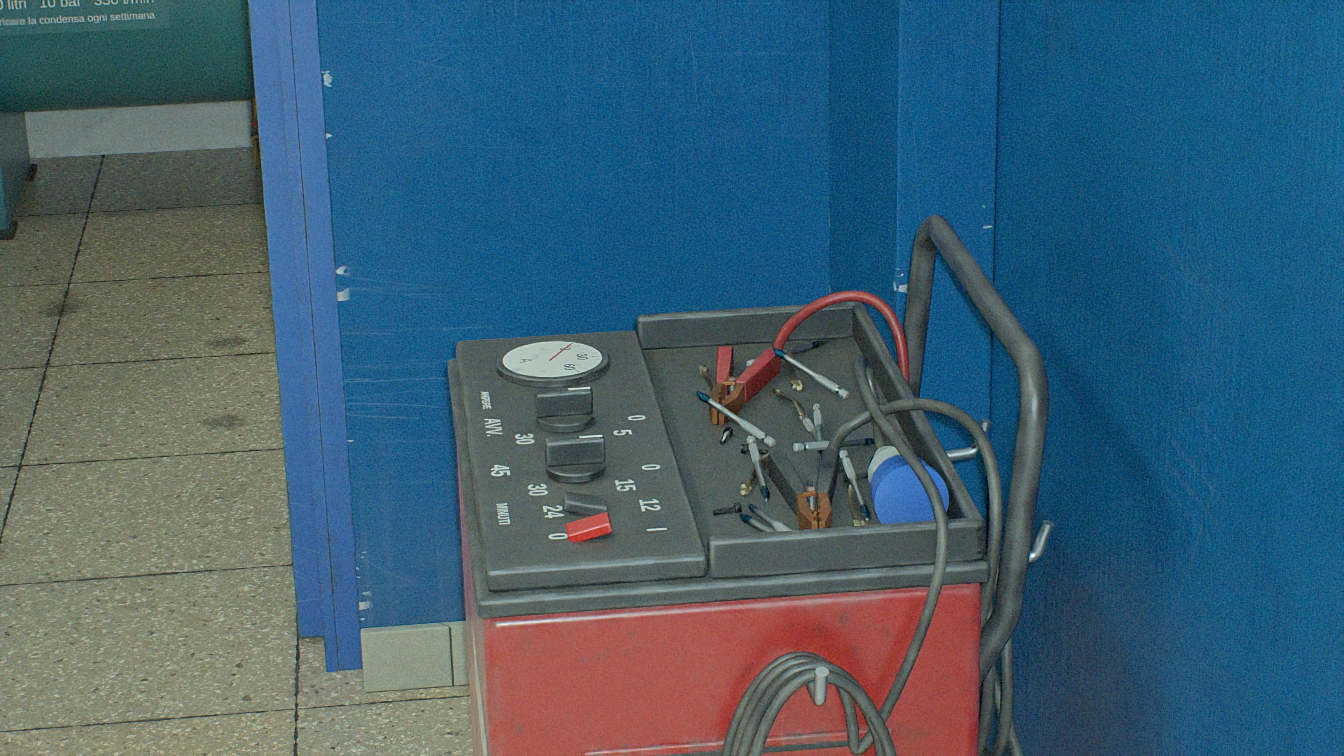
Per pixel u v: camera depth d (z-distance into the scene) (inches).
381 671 125.06
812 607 79.42
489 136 117.05
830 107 117.89
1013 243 102.21
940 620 80.08
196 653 129.57
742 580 78.75
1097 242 90.22
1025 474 80.44
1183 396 81.55
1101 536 92.11
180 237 189.52
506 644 78.61
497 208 118.27
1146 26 82.99
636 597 78.40
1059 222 95.10
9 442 154.88
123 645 130.53
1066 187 93.83
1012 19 100.14
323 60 114.95
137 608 134.30
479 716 88.06
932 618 80.02
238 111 209.26
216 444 153.96
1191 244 79.78
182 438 154.91
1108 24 87.22
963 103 102.97
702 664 79.64
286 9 115.88
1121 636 90.37
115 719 123.56
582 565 78.22
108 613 133.84
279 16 115.95
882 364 91.65
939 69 102.36
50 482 149.34
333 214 117.47
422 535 123.48
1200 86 77.97
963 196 104.33
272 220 122.04
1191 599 82.07
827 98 118.30
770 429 89.43
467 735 121.44
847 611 79.59
